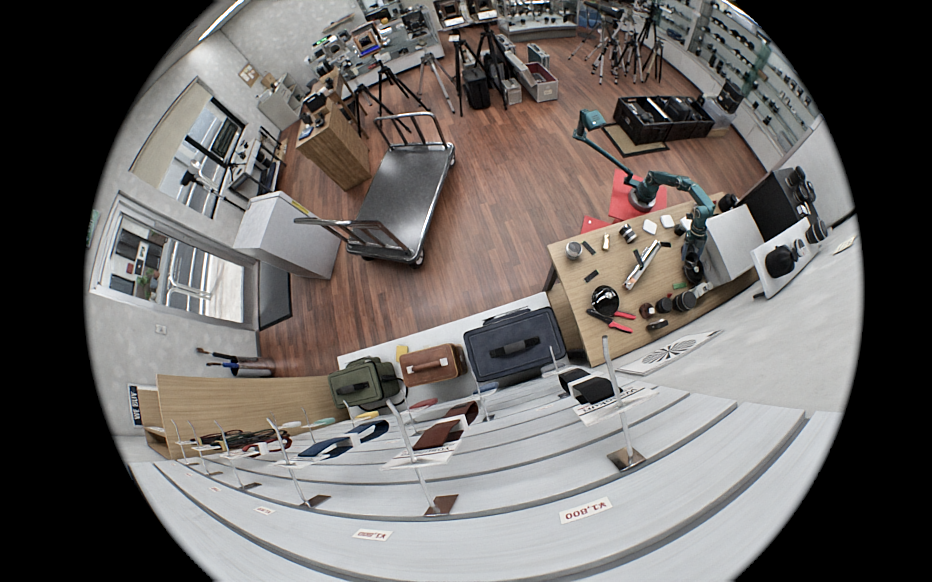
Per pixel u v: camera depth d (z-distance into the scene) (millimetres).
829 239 339
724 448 111
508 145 2178
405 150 2011
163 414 324
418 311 1958
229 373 1675
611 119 2077
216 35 1027
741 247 728
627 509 116
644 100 1809
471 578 92
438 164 1900
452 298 1933
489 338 1018
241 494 205
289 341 2134
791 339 185
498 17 1365
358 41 1365
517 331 1005
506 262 1923
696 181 1771
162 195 1076
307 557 104
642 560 63
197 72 1054
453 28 1434
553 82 2012
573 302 1000
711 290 880
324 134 1670
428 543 140
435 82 2650
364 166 2227
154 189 957
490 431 475
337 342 2028
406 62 2683
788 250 348
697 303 886
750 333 338
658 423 223
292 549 109
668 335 869
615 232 1030
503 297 1868
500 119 2280
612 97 2151
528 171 2074
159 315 1025
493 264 1937
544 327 992
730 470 85
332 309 2109
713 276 831
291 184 2686
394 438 599
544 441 324
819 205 442
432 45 2533
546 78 2173
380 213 1886
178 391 424
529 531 134
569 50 2485
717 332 487
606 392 226
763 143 1382
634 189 1113
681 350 533
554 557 96
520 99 2261
